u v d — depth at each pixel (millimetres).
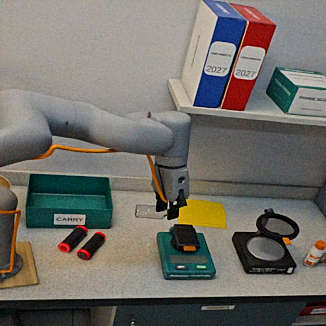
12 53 1225
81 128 836
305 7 1266
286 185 1771
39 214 1340
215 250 1459
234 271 1393
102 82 1331
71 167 1542
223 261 1422
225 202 1704
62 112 803
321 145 1658
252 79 1178
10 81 1282
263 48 1119
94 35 1226
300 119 1295
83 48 1247
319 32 1328
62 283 1218
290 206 1771
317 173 1763
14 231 1102
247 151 1620
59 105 802
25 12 1154
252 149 1617
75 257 1309
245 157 1640
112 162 1556
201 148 1575
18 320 1561
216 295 1293
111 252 1356
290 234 1335
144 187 1641
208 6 1116
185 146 1006
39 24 1181
